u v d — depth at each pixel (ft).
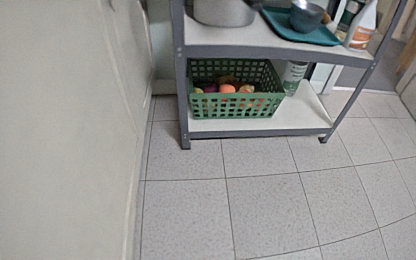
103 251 1.161
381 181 2.778
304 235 2.296
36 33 0.618
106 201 1.329
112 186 1.468
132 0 1.898
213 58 3.079
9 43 0.480
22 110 0.587
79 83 1.021
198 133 2.789
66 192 0.860
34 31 0.603
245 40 1.897
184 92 2.213
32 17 0.572
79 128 1.030
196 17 2.125
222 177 2.791
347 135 3.376
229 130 2.798
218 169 2.866
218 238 2.274
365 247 2.138
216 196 2.614
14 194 0.519
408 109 4.026
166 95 3.783
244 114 2.870
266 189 2.697
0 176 0.463
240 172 2.850
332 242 2.221
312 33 2.169
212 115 2.944
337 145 3.220
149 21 2.734
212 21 2.015
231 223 2.395
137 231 2.263
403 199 2.550
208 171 2.840
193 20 2.180
